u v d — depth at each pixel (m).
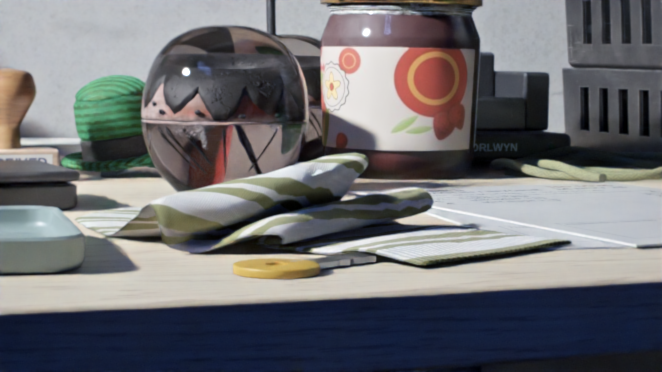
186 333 0.368
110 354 0.361
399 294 0.389
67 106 0.902
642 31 0.913
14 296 0.368
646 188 0.699
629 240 0.490
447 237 0.474
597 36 0.962
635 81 0.918
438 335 0.394
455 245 0.458
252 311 0.374
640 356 0.817
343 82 0.744
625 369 0.832
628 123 1.028
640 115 0.918
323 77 0.762
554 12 1.020
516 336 0.403
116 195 0.644
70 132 0.905
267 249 0.469
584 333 0.411
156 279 0.402
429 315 0.392
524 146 0.850
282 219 0.460
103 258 0.442
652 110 0.903
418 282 0.404
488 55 0.908
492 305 0.399
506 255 0.462
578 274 0.422
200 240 0.462
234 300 0.372
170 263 0.434
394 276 0.414
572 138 0.996
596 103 0.964
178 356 0.368
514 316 0.402
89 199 0.624
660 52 0.895
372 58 0.733
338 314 0.382
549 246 0.481
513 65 1.013
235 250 0.465
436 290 0.393
